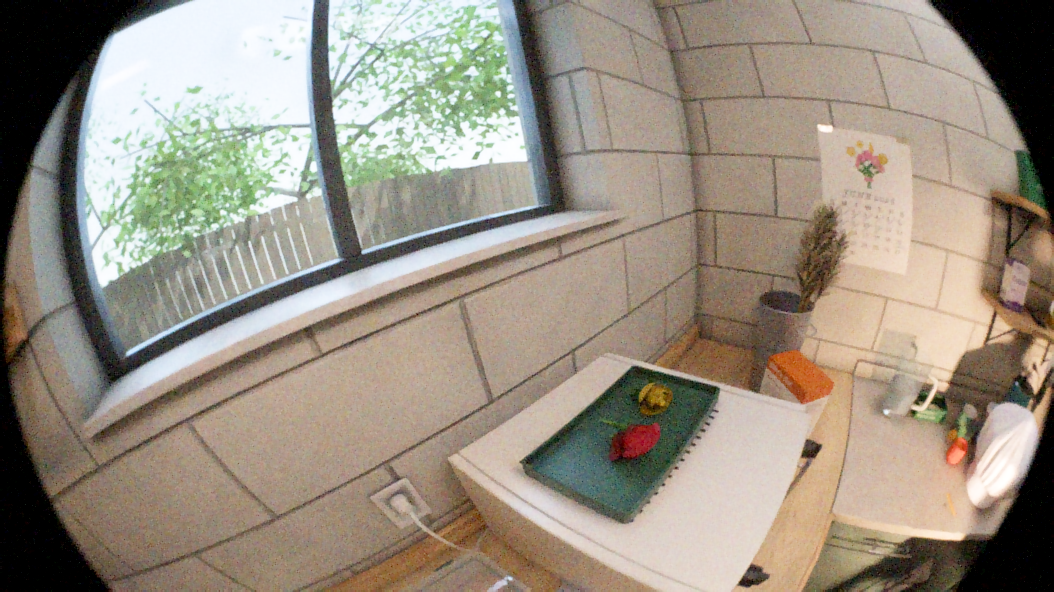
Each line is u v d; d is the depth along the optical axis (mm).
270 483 298
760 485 292
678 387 488
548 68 567
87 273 142
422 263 412
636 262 762
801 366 592
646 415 444
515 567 476
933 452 336
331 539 362
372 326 380
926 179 375
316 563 339
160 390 186
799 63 493
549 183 676
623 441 367
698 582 201
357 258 450
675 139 811
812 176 661
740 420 404
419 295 417
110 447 124
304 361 326
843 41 336
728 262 978
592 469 369
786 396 587
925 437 394
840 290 726
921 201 418
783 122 641
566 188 698
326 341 342
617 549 265
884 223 543
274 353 299
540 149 645
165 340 259
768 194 787
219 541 223
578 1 454
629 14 574
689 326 1116
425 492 480
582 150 625
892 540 263
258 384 288
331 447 360
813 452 332
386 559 438
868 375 699
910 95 277
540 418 491
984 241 254
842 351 772
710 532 256
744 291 976
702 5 554
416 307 417
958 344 405
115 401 141
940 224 387
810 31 392
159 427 190
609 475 356
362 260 456
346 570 379
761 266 900
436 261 409
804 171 672
